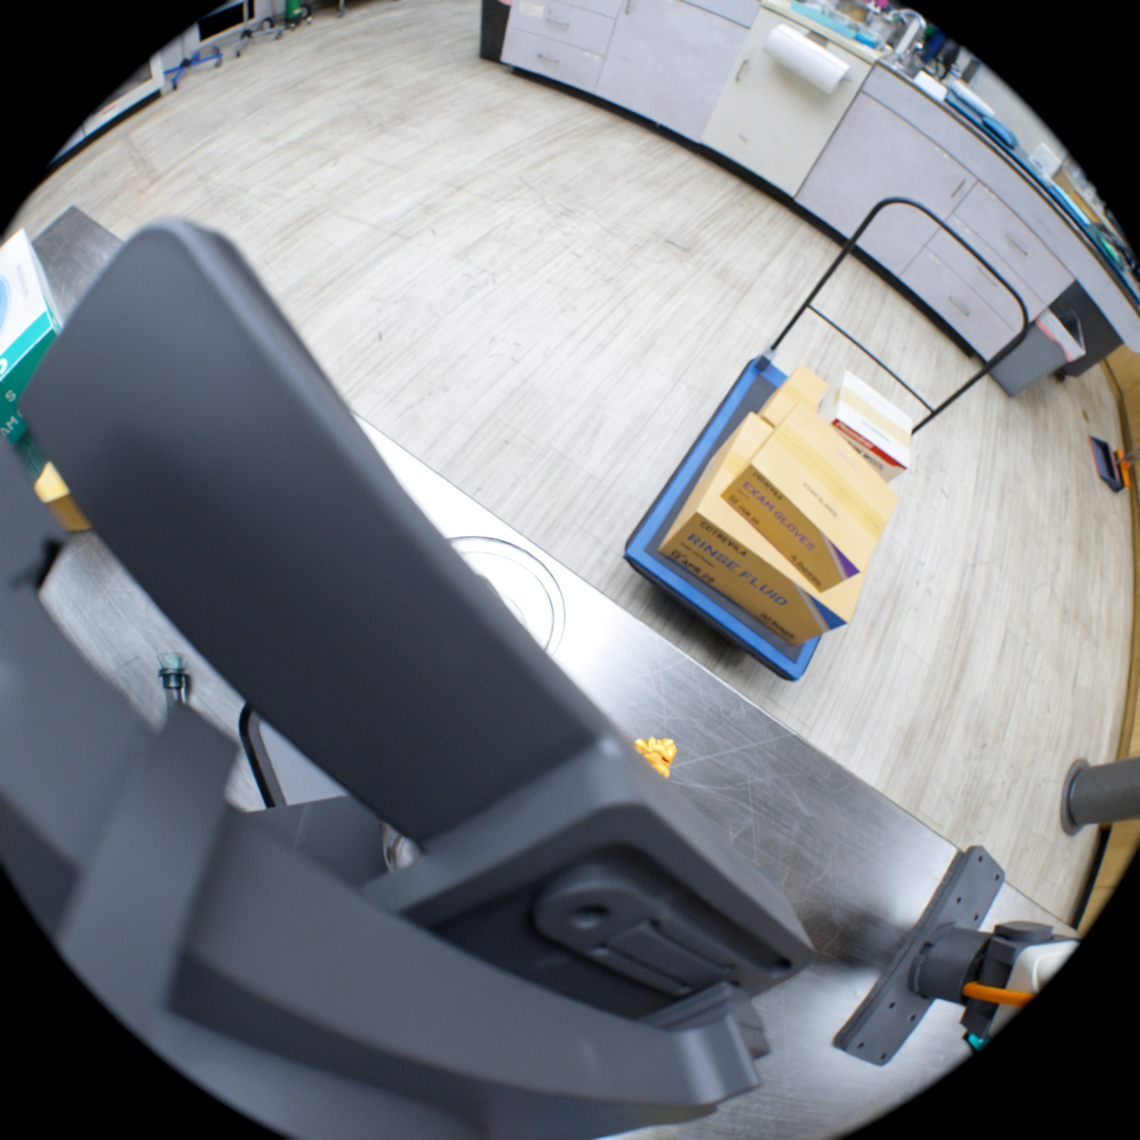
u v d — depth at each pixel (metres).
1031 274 1.454
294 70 1.942
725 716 0.346
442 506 0.356
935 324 2.010
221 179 1.574
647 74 1.783
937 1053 0.270
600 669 0.342
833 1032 0.277
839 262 1.074
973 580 1.578
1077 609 1.692
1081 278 1.271
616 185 1.853
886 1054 0.262
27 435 0.306
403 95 1.910
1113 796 1.147
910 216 1.666
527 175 1.787
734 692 0.352
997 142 1.158
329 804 0.119
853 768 1.292
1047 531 1.775
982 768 1.364
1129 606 1.833
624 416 1.490
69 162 1.535
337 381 1.372
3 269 0.278
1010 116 2.176
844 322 1.838
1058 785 1.405
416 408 1.386
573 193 1.788
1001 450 1.845
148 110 1.730
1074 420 2.169
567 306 1.585
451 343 1.469
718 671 1.312
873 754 1.314
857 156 1.604
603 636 0.349
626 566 1.353
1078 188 1.870
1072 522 1.856
